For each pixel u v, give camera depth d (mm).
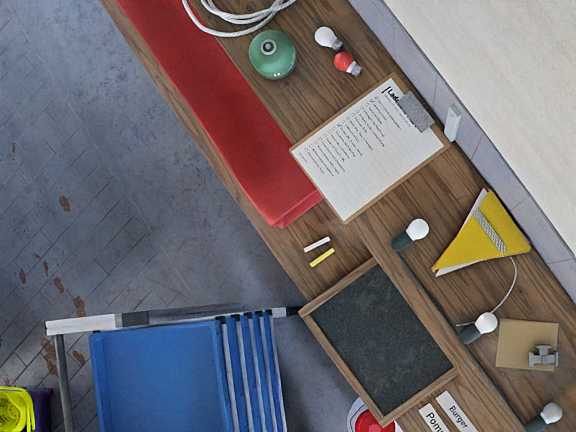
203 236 3179
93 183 3185
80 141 3190
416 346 2119
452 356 1730
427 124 1727
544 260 1729
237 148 2088
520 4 831
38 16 3205
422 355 2119
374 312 2122
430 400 2126
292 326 3170
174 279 3175
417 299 1733
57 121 3192
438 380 2111
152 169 3186
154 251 3178
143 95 3194
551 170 1195
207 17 1750
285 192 2047
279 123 1743
